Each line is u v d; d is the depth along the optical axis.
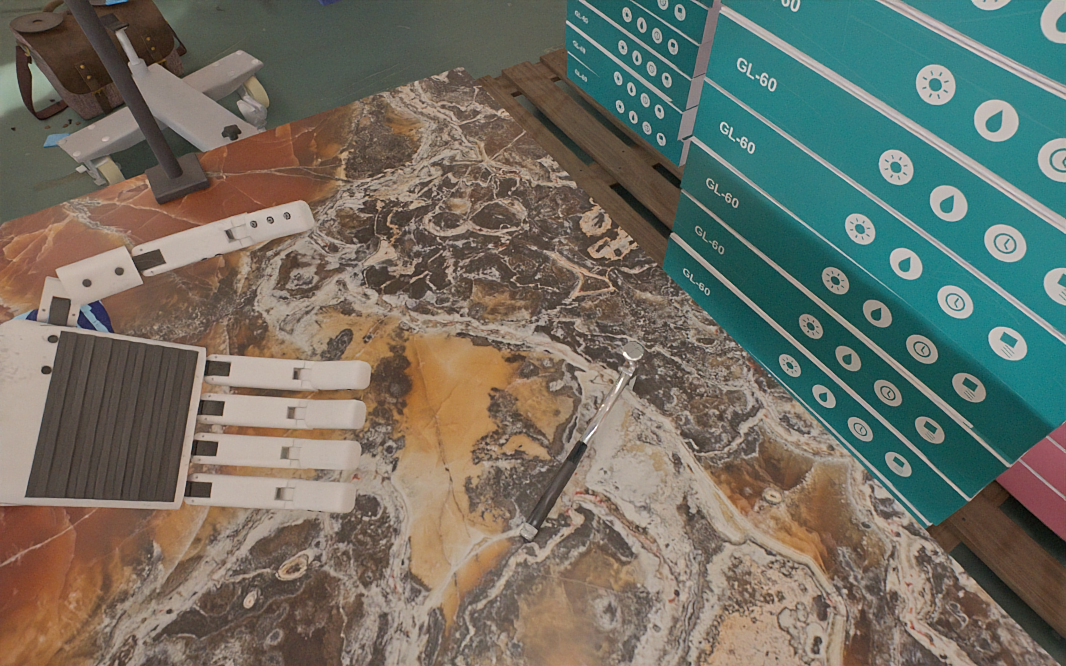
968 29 0.504
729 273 0.904
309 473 0.534
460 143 0.797
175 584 0.479
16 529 0.502
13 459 0.262
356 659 0.451
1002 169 0.529
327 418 0.315
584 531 0.506
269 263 0.674
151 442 0.293
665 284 0.662
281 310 0.637
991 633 0.463
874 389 0.774
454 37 2.344
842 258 0.725
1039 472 1.101
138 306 0.638
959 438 0.698
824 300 0.779
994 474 0.679
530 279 0.665
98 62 1.939
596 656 0.454
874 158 0.625
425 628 0.464
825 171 0.685
